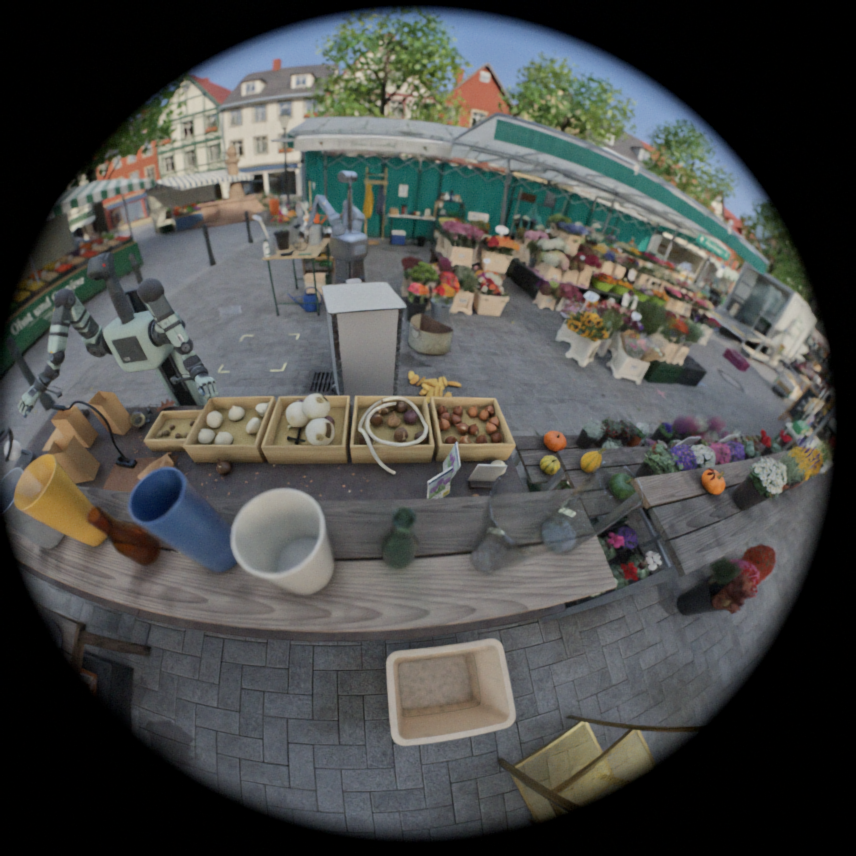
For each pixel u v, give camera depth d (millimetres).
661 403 2688
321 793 571
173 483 319
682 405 2737
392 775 669
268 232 7700
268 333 2847
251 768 590
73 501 296
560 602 406
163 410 929
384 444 881
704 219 2512
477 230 3700
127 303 805
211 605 347
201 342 2654
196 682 799
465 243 3983
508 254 4126
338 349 1534
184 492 281
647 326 3027
